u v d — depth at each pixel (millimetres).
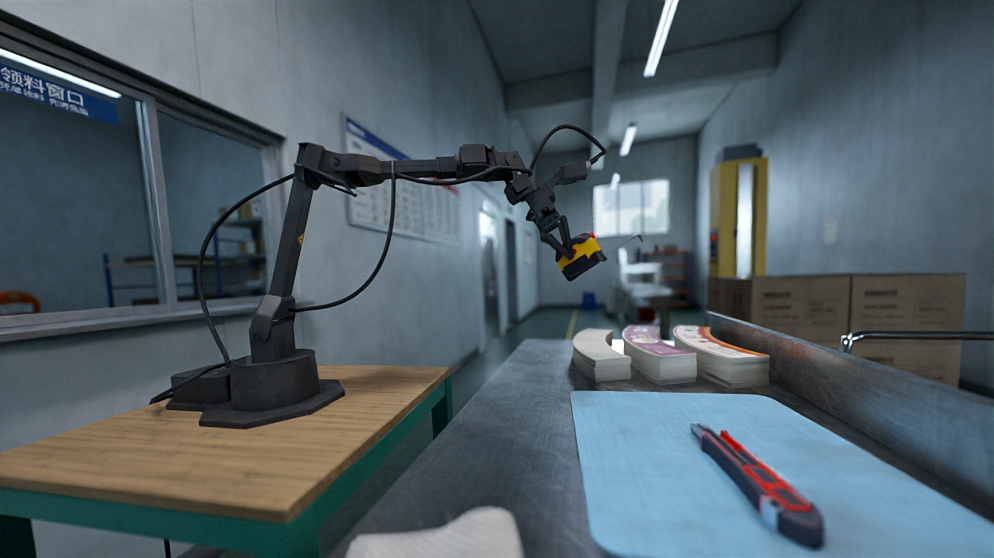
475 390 3039
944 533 291
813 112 4221
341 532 1384
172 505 337
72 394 934
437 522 331
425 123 3036
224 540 330
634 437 478
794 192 4631
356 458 417
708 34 4954
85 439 470
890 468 385
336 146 1943
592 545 296
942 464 365
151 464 397
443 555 279
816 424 497
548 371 826
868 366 460
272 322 595
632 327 1062
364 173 559
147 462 402
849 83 3642
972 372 2520
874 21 3318
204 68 1273
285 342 589
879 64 3269
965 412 342
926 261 2847
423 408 624
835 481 366
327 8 1891
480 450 465
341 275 1967
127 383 1046
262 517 315
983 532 291
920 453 389
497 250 5462
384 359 2369
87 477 374
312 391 585
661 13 2863
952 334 838
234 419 498
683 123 7971
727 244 3243
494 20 4525
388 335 2421
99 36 998
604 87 5152
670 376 700
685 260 8984
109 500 354
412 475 412
